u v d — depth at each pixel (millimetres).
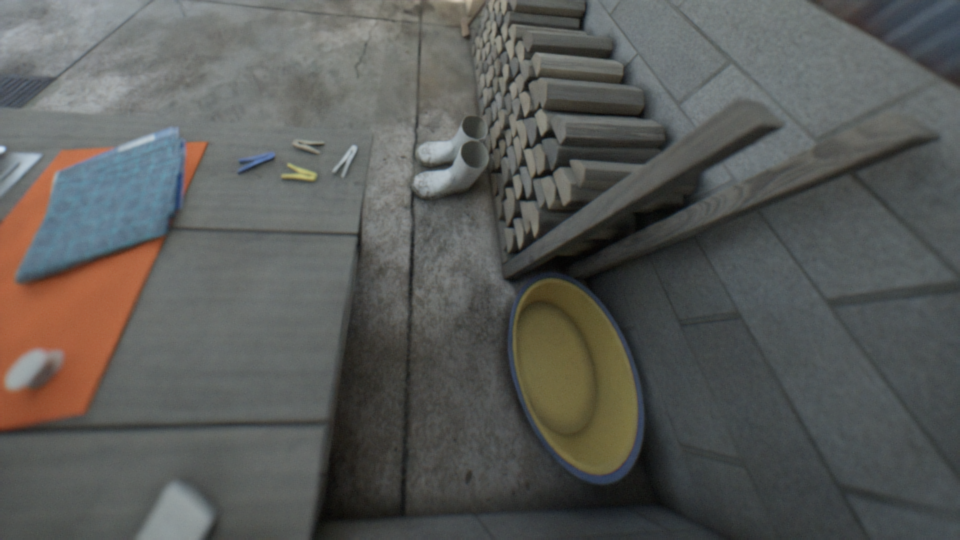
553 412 860
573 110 909
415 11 2233
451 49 1972
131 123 593
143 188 493
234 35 1802
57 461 316
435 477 758
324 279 455
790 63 608
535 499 754
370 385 856
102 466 317
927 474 415
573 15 1308
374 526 669
